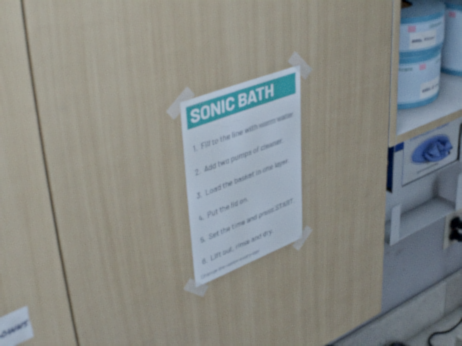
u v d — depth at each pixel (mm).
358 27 1300
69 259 1081
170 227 1181
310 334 1482
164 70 1083
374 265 1541
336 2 1249
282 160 1286
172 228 1184
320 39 1253
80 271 1099
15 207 1000
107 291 1142
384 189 1483
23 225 1016
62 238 1063
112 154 1073
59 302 1092
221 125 1180
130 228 1133
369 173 1439
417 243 2214
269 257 1341
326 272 1452
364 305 1563
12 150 972
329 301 1487
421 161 1961
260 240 1313
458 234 2286
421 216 2098
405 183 1956
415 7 1545
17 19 920
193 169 1172
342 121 1348
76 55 988
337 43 1281
